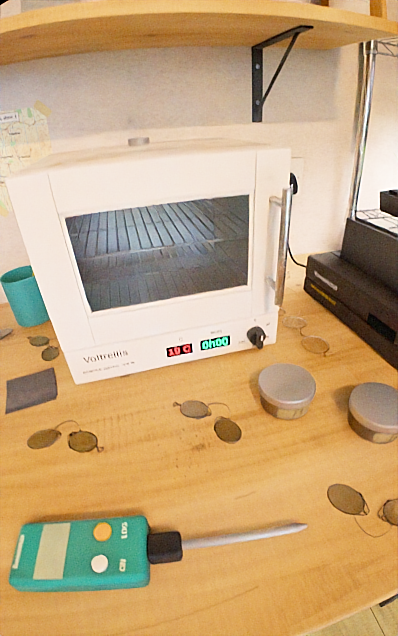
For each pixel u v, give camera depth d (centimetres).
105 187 33.8
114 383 47.9
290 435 38.6
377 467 34.1
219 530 29.9
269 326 50.0
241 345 50.7
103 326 42.7
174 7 35.5
